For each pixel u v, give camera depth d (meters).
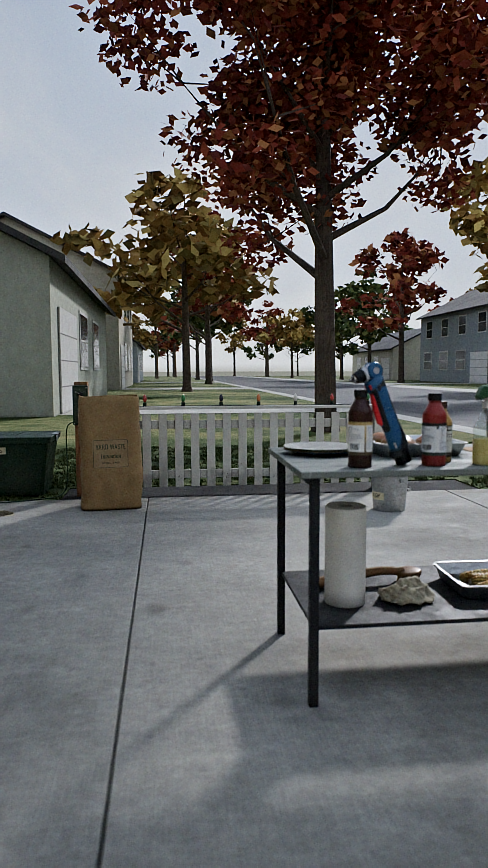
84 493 4.140
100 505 4.144
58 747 1.538
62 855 1.195
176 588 2.664
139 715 1.680
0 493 4.627
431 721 1.648
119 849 1.209
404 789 1.380
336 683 1.850
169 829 1.262
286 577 2.118
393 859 1.183
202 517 3.959
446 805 1.329
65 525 3.763
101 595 2.583
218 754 1.508
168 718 1.666
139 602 2.504
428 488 4.983
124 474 4.167
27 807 1.327
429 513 4.053
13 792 1.374
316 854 1.195
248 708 1.714
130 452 4.173
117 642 2.134
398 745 1.543
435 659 2.002
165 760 1.486
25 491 4.645
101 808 1.323
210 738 1.574
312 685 1.711
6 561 3.051
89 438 4.096
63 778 1.421
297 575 2.138
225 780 1.412
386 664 1.969
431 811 1.311
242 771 1.444
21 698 1.770
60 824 1.276
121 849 1.209
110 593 2.606
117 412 4.135
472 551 3.198
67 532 3.598
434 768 1.453
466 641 2.134
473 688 1.818
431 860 1.180
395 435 1.720
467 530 3.619
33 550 3.237
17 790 1.381
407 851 1.202
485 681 1.859
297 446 2.054
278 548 2.168
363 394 1.694
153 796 1.360
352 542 1.821
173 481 5.165
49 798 1.354
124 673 1.931
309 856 1.190
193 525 3.754
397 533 3.556
